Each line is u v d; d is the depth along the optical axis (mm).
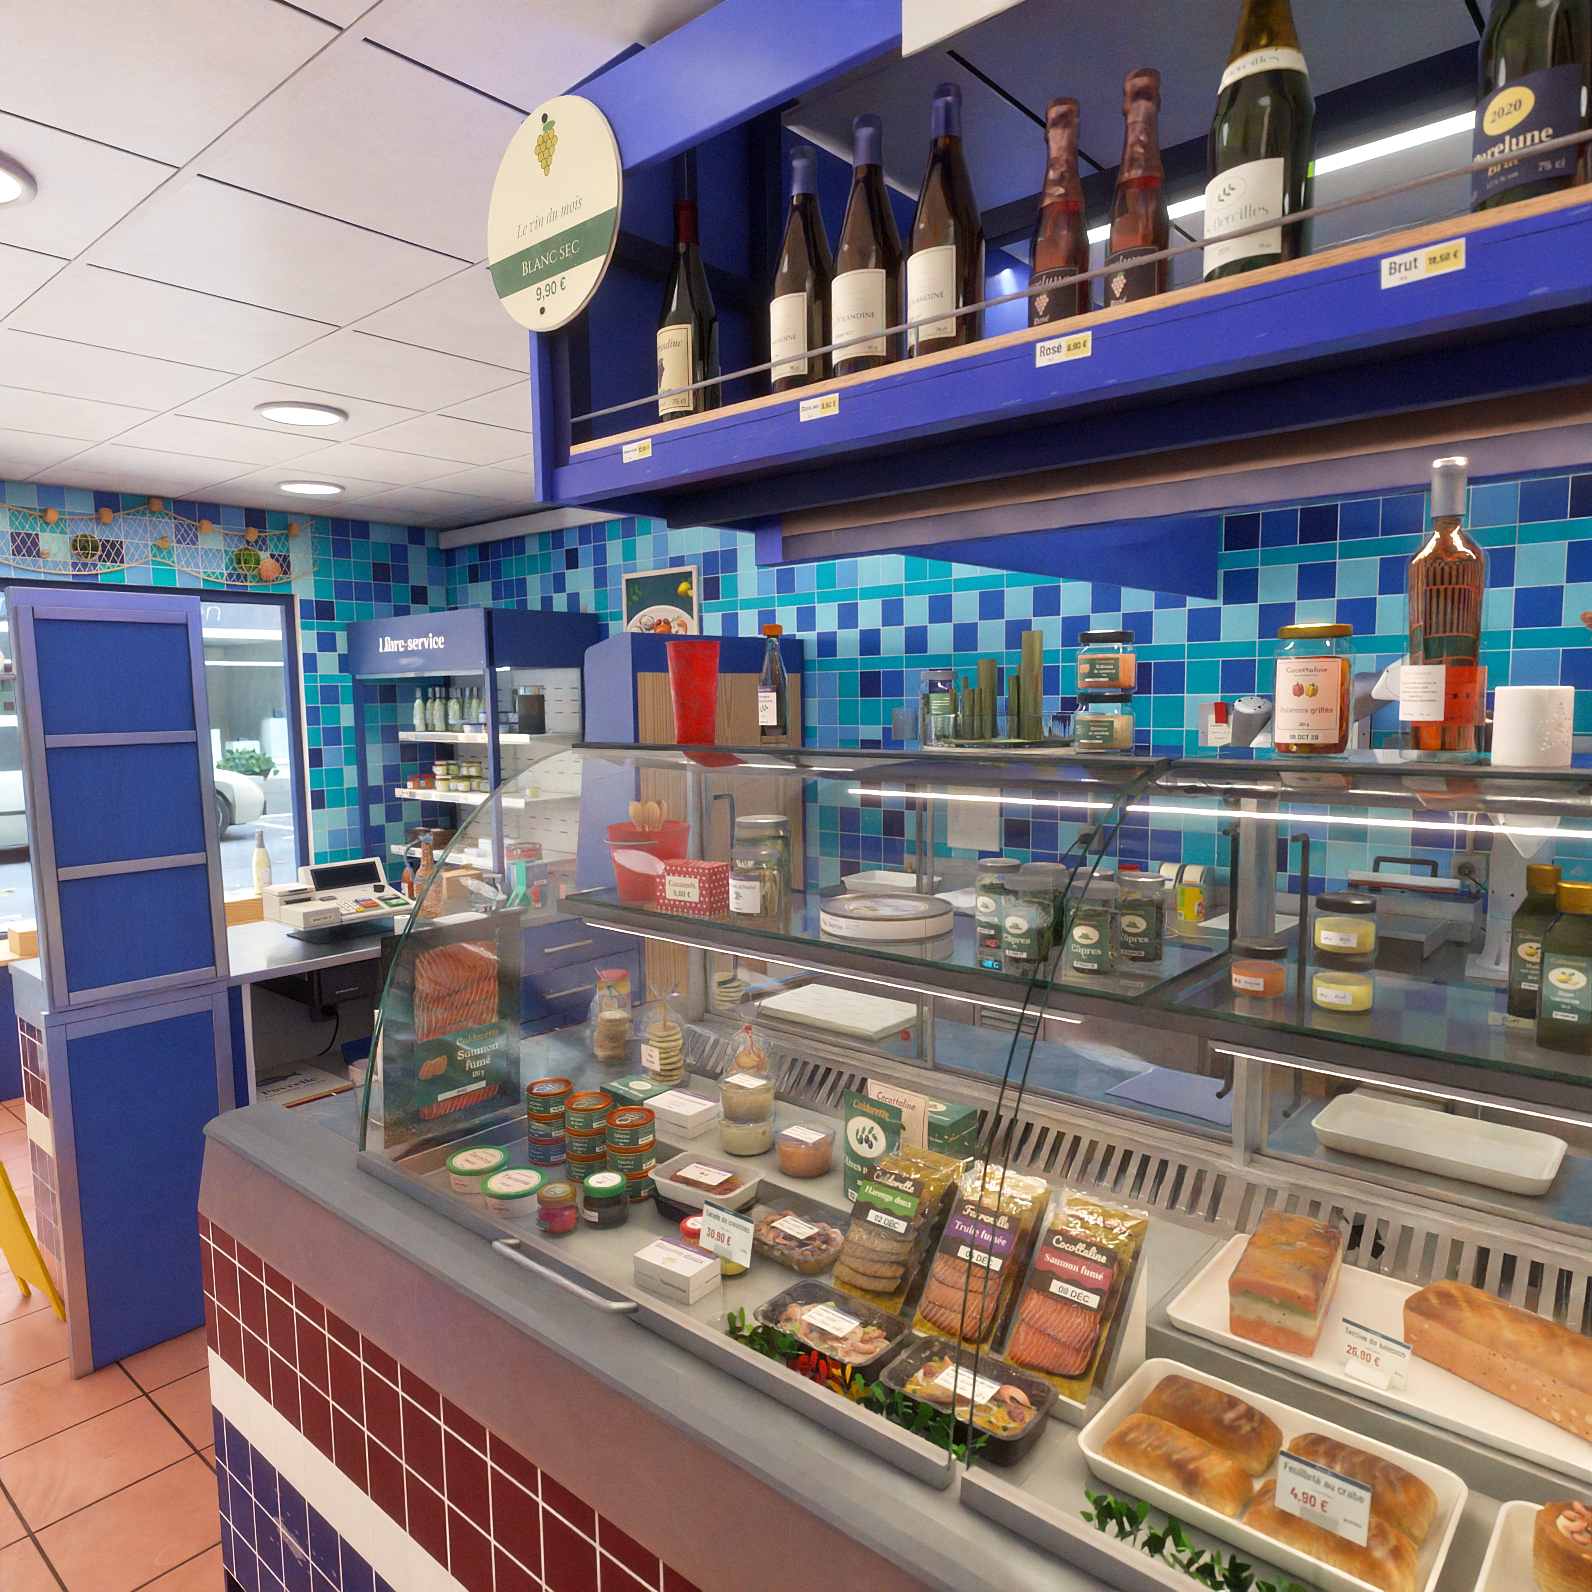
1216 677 3402
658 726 3916
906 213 2090
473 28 1556
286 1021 3546
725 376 1290
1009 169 2001
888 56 1640
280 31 1556
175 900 2661
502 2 1499
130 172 1963
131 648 2578
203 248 2295
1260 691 3319
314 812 5679
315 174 1980
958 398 1082
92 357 3004
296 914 3104
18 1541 2085
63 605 2474
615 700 3881
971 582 3948
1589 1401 1014
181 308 2643
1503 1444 1012
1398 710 3078
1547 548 2820
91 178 1983
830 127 1844
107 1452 2329
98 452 4136
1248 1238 1388
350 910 3210
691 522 1641
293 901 3202
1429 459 1174
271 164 1940
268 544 5431
